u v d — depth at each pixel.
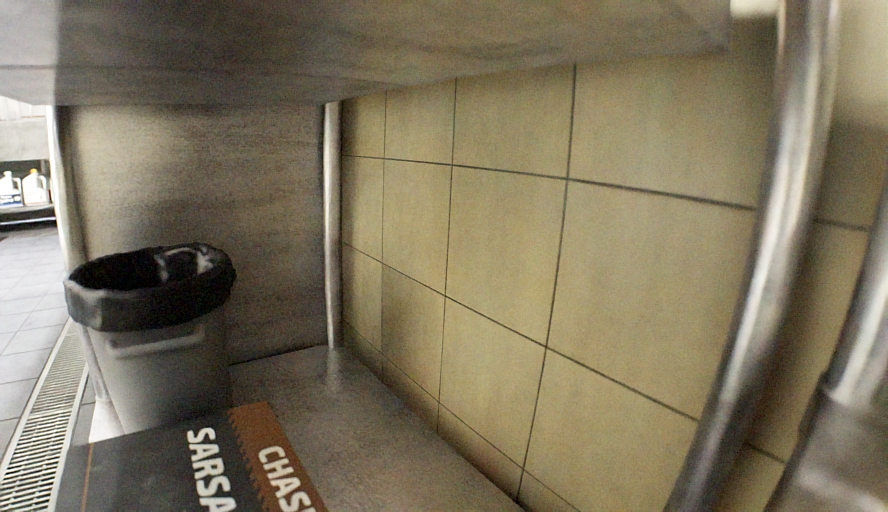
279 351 0.889
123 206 0.632
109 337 0.411
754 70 0.252
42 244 2.150
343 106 0.852
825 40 0.176
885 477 0.124
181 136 0.669
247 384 0.740
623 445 0.385
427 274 0.655
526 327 0.490
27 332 1.082
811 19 0.177
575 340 0.430
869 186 0.202
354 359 0.874
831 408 0.175
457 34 0.233
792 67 0.192
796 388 0.249
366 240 0.823
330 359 0.866
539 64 0.301
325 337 0.955
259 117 0.750
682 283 0.325
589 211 0.400
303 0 0.173
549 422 0.471
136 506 0.313
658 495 0.351
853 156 0.207
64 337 1.098
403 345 0.748
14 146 2.287
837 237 0.221
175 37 0.218
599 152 0.381
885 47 0.181
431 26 0.218
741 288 0.241
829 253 0.227
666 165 0.326
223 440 0.427
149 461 0.373
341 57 0.306
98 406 0.600
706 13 0.163
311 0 0.174
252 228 0.794
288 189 0.823
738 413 0.240
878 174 0.196
